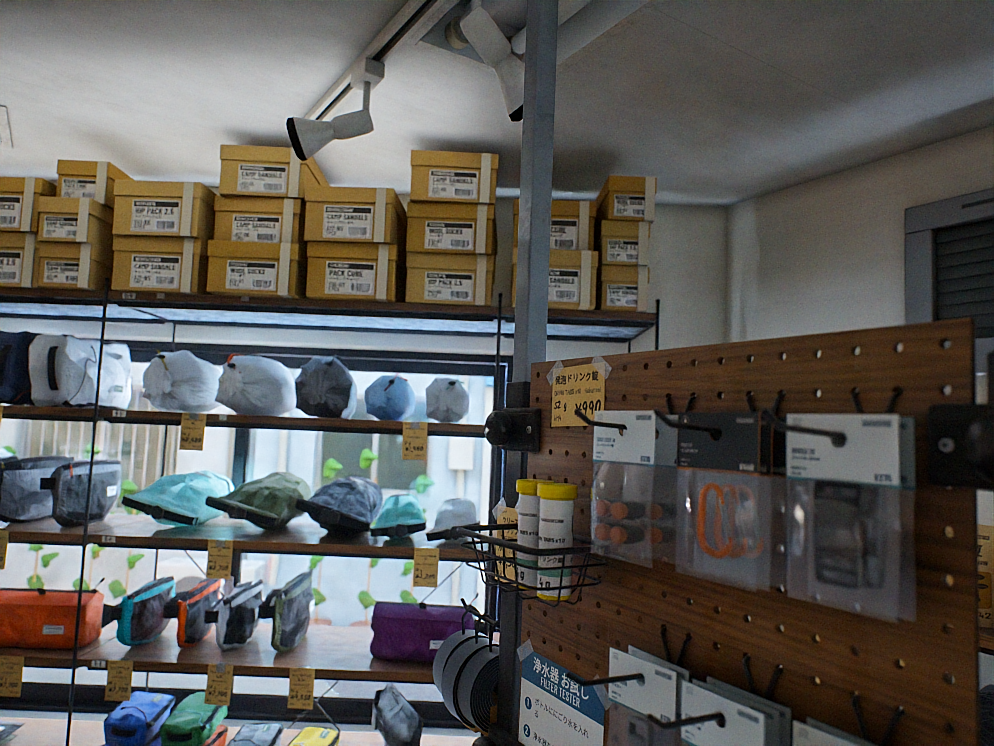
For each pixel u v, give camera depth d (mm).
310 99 1438
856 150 1579
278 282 1554
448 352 2058
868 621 399
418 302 1589
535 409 682
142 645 1644
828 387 431
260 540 1570
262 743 1624
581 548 548
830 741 383
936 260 1498
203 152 1748
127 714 1589
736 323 1939
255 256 1558
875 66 1226
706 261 1985
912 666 377
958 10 1060
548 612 649
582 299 1549
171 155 1777
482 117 1489
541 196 735
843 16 1086
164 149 1739
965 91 1299
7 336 1620
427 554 1553
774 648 448
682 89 1334
